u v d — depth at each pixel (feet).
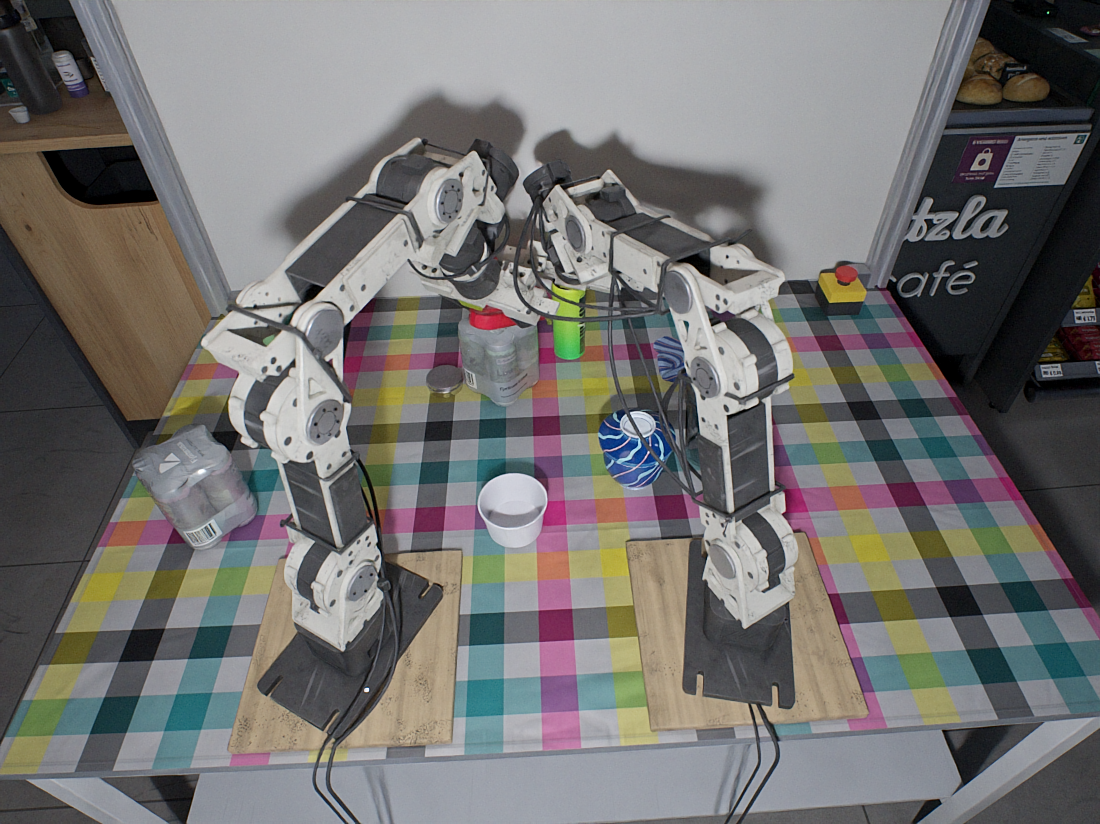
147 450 3.023
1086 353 6.565
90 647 2.834
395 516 3.293
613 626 2.874
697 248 2.135
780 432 3.640
